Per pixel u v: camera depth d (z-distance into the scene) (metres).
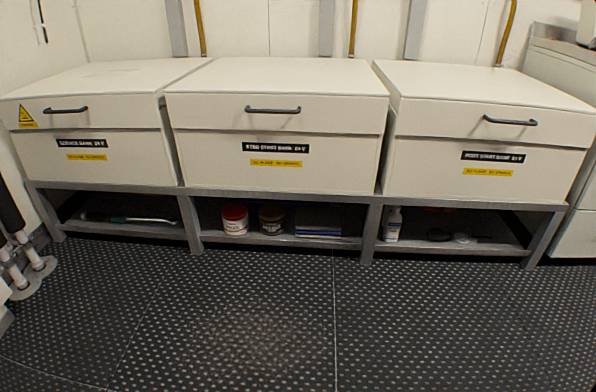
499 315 0.930
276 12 1.241
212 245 1.222
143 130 0.913
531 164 0.867
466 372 0.780
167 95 0.841
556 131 0.797
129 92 0.843
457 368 0.792
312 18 1.243
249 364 0.816
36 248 1.150
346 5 1.205
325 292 1.027
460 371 0.784
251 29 1.284
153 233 1.156
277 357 0.834
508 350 0.824
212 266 1.125
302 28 1.268
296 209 1.226
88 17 1.285
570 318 0.893
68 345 0.831
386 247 1.099
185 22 1.284
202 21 1.278
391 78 0.943
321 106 0.825
